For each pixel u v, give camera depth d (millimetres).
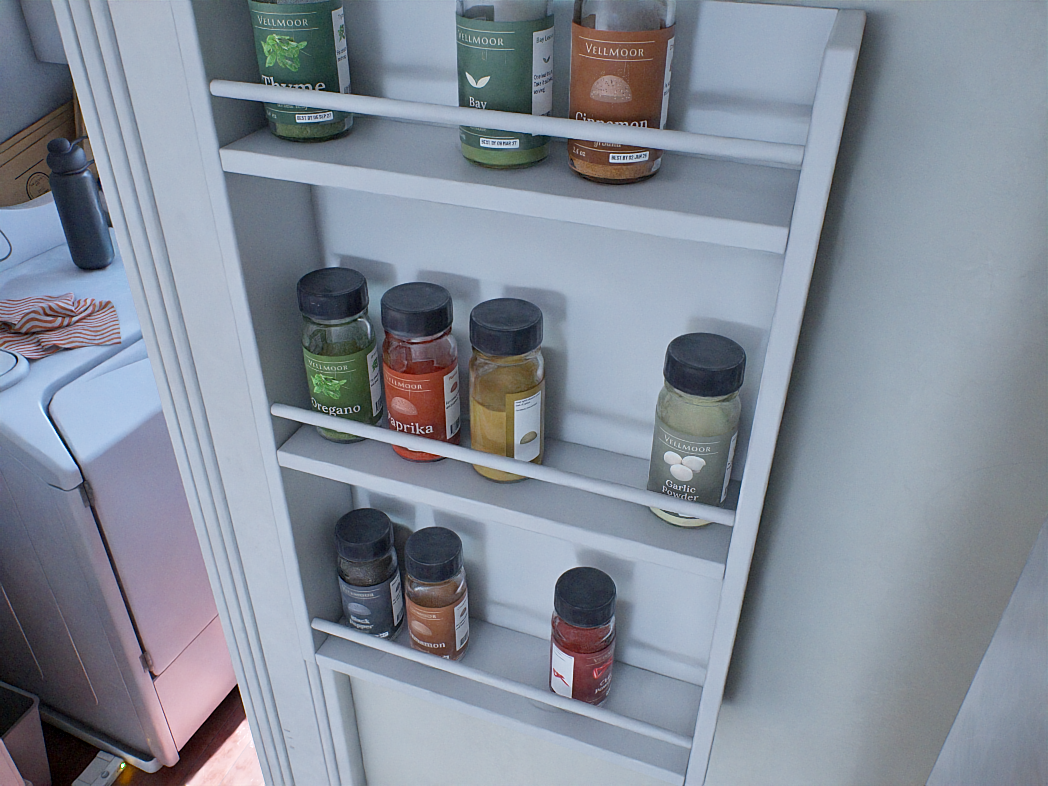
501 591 639
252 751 1975
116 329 1684
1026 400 430
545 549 599
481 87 381
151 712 1805
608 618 549
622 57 353
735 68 393
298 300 496
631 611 601
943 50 365
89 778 1890
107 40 492
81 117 2119
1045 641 149
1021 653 160
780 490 510
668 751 571
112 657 1740
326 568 628
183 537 1756
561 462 524
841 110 318
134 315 1733
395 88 458
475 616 665
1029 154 373
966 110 373
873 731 585
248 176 455
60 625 1762
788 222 353
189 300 582
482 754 771
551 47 383
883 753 593
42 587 1705
